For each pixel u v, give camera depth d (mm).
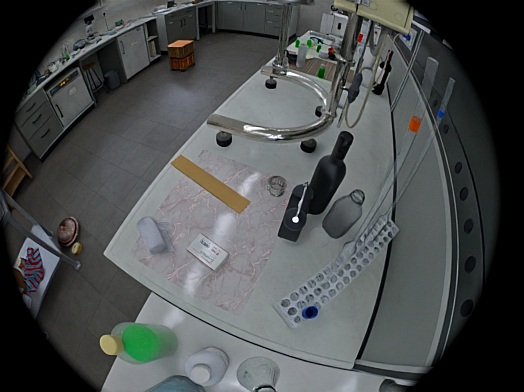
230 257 565
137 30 2290
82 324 1078
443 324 209
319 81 1078
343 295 515
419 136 583
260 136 670
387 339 351
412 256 430
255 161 739
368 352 389
